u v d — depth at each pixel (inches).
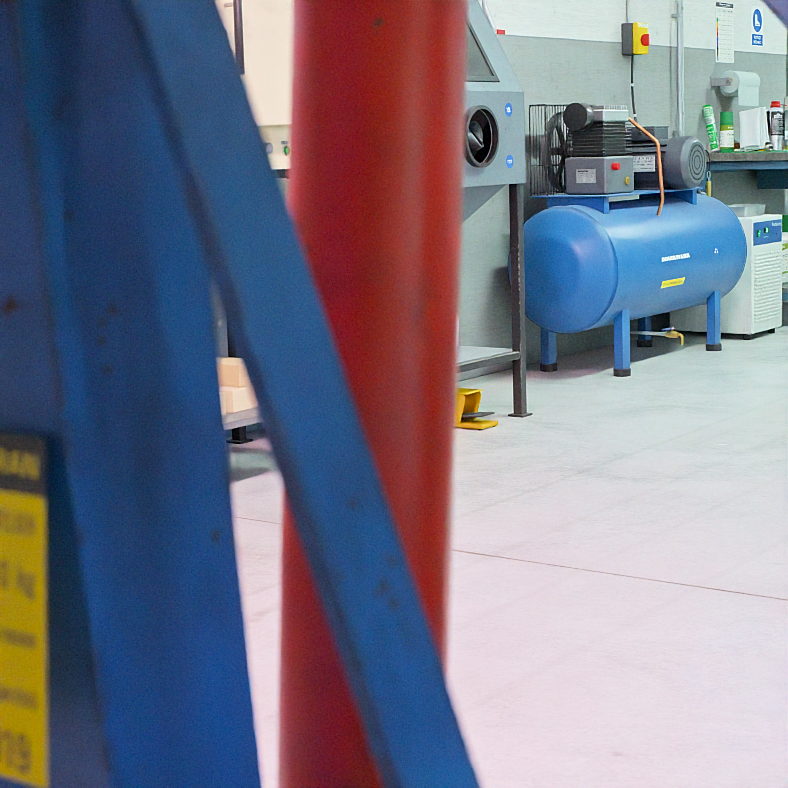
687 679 110.03
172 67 17.55
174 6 17.83
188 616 20.98
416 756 17.77
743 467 179.46
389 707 17.64
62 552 19.59
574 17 270.71
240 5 161.78
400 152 24.46
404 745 17.67
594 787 92.16
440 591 25.64
